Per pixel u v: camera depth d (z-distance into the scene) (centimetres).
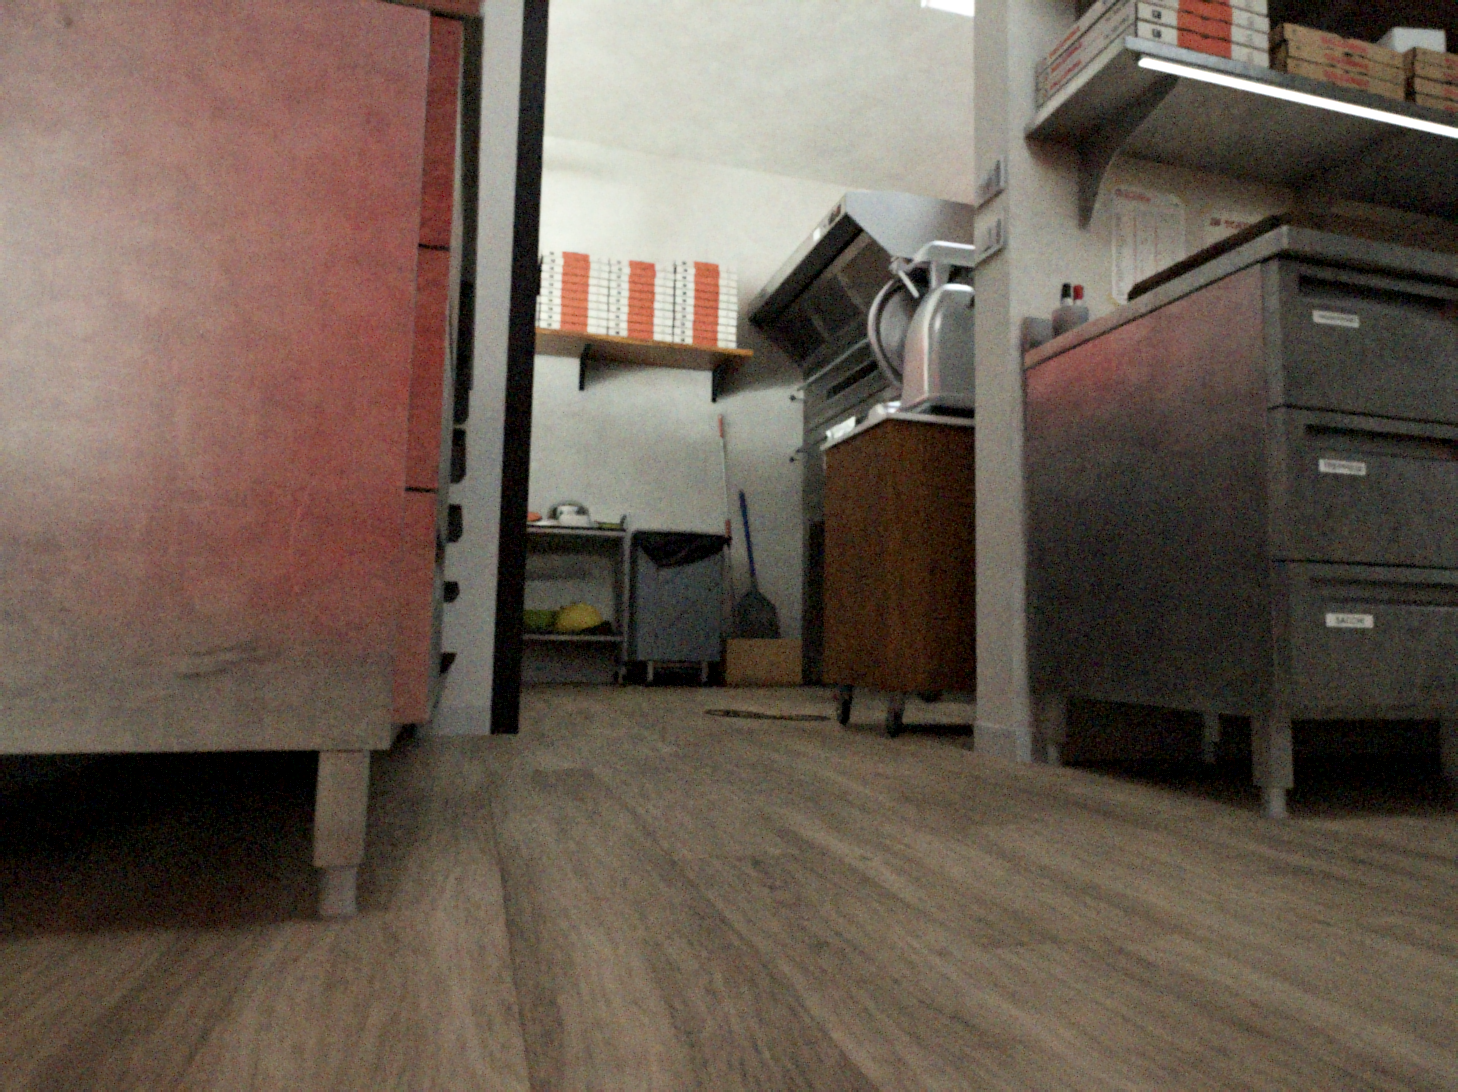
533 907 86.0
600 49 416.2
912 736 242.7
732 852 109.2
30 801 131.4
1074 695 182.2
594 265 455.5
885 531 238.5
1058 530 189.6
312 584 81.7
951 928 82.3
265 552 80.8
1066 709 191.9
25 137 78.5
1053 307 210.0
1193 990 68.9
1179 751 207.9
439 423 86.2
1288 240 139.1
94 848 104.9
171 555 78.8
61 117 79.4
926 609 238.0
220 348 81.3
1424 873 106.5
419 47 88.6
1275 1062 57.3
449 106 89.1
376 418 84.4
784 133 482.4
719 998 65.4
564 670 466.6
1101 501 177.1
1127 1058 57.3
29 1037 57.2
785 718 281.2
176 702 77.9
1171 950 77.8
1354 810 146.6
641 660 440.4
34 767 144.5
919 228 385.1
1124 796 155.2
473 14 90.1
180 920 80.1
